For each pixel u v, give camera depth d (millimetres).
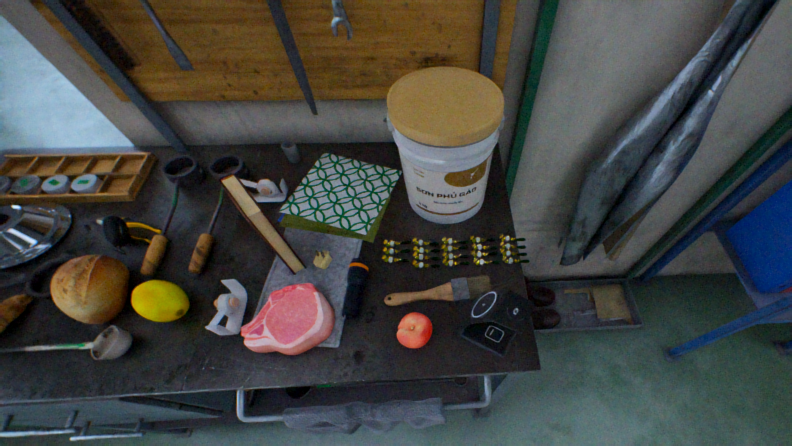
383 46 633
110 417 729
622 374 1405
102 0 545
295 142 828
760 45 691
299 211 712
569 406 1335
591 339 1478
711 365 1436
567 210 1139
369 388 1179
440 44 636
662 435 1292
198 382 540
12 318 566
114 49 567
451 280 631
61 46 613
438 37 625
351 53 640
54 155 753
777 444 1289
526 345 589
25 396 522
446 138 509
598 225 1059
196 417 815
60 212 700
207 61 637
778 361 1454
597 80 736
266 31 599
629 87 755
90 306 545
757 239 1091
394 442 1251
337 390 1172
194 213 710
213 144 818
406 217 723
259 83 679
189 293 618
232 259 657
